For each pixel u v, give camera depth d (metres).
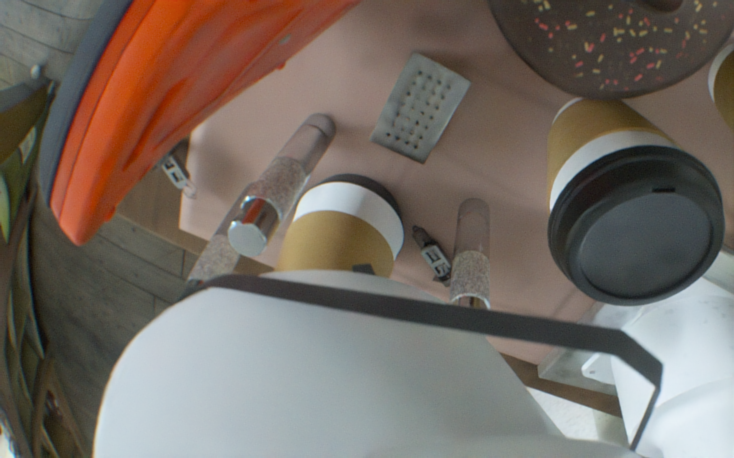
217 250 0.164
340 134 0.192
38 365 0.698
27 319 0.544
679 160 0.130
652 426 0.289
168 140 0.071
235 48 0.062
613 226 0.136
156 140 0.060
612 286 0.159
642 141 0.136
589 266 0.149
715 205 0.133
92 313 0.868
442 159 0.216
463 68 0.181
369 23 0.155
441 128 0.192
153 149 0.064
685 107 0.212
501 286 0.295
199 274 0.152
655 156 0.128
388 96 0.184
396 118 0.183
